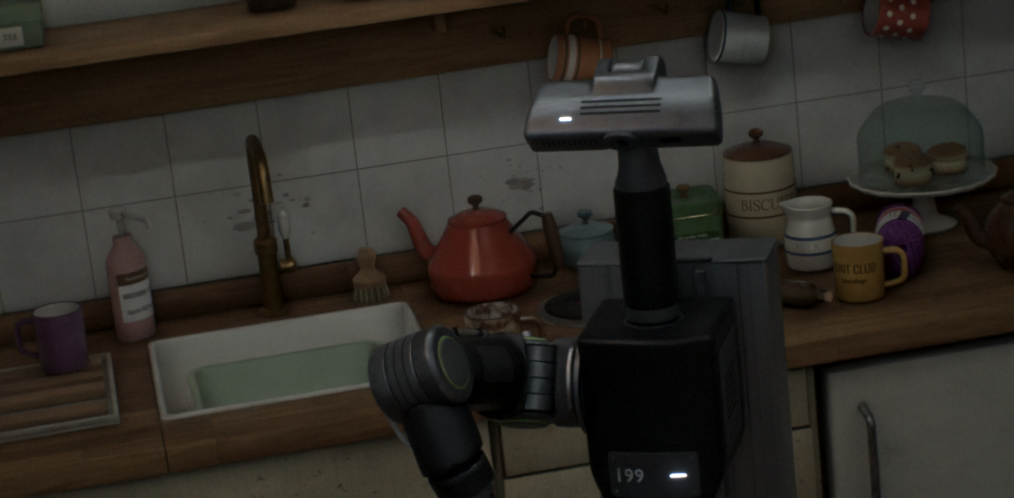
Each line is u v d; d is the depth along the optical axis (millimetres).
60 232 4112
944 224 4191
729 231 4226
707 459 2905
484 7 4137
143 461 3598
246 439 3618
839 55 4284
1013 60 4346
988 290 3877
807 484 3818
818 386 3846
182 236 4152
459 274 4057
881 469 3841
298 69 4106
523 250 4093
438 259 4094
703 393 2882
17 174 4074
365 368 4072
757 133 4179
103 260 4138
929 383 3818
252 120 4123
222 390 4037
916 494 3863
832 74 4291
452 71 4157
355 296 4157
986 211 4267
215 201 4147
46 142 4069
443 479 2738
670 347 2867
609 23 4184
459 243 4071
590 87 2832
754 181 4156
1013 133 4381
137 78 4060
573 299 4011
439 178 4209
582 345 2905
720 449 2905
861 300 3878
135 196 4120
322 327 4102
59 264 4126
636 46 4212
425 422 2725
